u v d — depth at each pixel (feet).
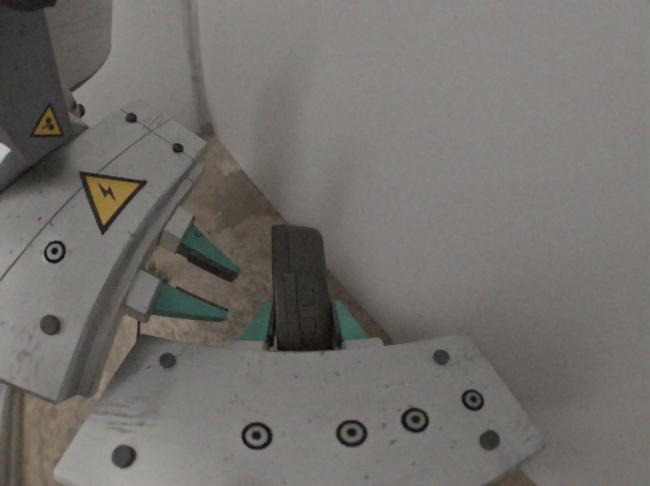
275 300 0.344
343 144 0.556
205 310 0.274
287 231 0.402
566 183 0.190
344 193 0.653
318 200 0.799
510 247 0.308
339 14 0.332
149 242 0.244
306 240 0.399
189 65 1.396
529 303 0.301
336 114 0.520
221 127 1.602
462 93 0.263
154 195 0.235
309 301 0.352
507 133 0.238
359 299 0.880
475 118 0.268
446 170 0.360
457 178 0.349
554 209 0.219
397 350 0.229
